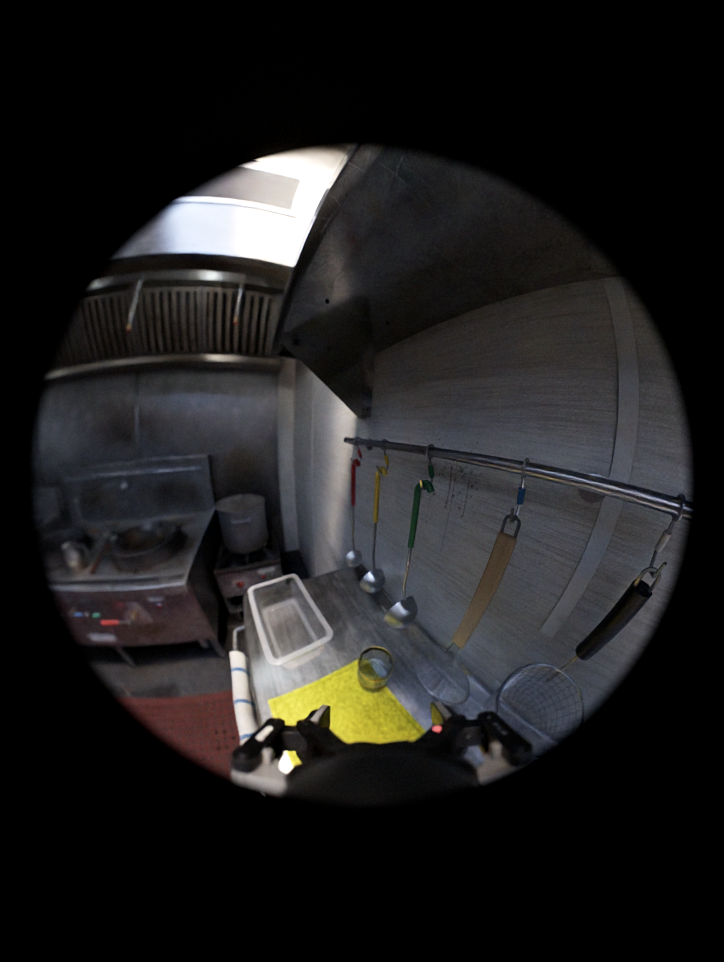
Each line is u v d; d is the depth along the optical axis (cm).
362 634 44.8
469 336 27.0
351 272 19.6
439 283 20.0
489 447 27.4
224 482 146.5
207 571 92.2
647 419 8.3
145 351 78.7
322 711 8.6
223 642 92.4
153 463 102.9
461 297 22.1
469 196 6.1
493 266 14.1
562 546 18.0
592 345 12.0
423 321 31.3
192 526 111.3
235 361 115.9
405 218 10.3
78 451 67.5
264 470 163.5
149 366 87.6
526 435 22.1
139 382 90.6
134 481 98.0
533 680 16.7
